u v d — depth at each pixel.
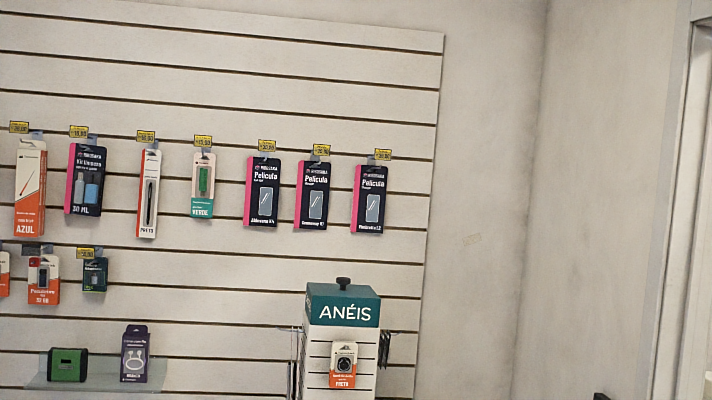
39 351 2.131
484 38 2.225
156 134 2.106
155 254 2.136
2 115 2.047
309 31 2.137
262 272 2.182
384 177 2.186
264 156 2.150
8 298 2.093
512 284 2.307
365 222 2.190
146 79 2.089
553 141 2.136
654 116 1.616
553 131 2.140
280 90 2.141
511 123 2.260
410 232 2.230
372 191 2.185
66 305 2.116
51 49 2.049
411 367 2.270
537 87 2.260
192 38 2.096
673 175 1.517
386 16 2.180
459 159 2.248
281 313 2.200
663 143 1.554
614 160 1.777
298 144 2.162
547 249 2.128
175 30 2.100
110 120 2.086
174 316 2.160
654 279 1.554
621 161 1.744
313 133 2.165
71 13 2.047
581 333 1.887
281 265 2.187
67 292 2.113
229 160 2.140
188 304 2.162
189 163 2.126
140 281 2.138
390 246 2.226
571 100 2.035
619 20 1.798
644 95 1.662
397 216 2.220
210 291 2.167
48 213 2.087
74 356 2.036
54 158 2.076
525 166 2.278
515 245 2.296
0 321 2.096
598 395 1.737
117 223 2.114
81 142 2.081
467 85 2.231
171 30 2.099
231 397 2.203
